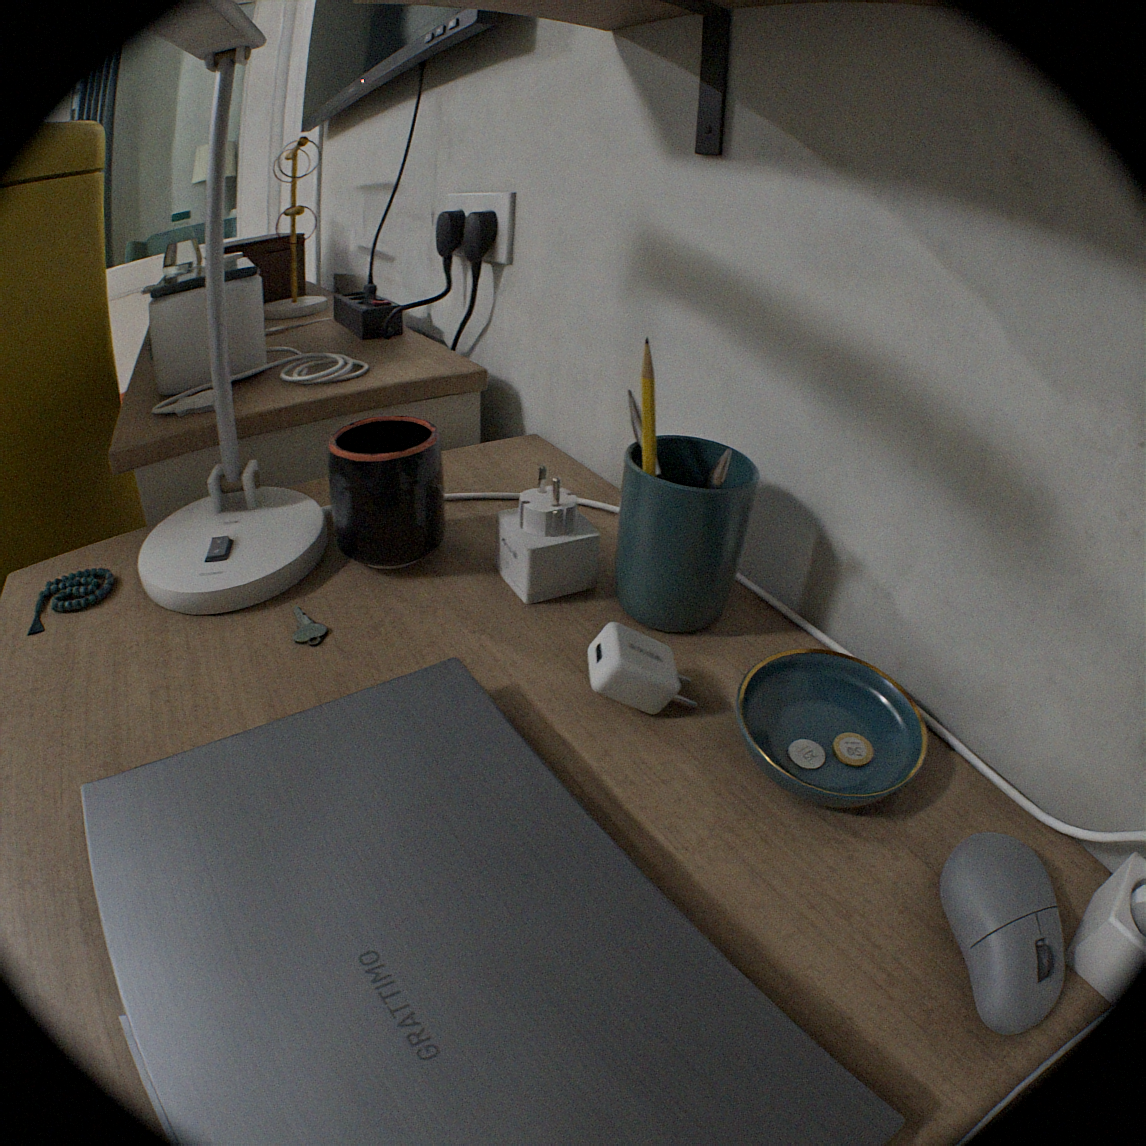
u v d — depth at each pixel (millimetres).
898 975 201
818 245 319
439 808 250
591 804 284
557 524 401
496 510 511
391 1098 142
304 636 364
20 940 158
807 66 262
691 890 246
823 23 235
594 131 441
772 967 212
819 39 244
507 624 392
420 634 379
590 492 547
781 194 325
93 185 733
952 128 211
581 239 504
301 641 360
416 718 291
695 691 352
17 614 348
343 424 595
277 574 393
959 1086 145
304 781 252
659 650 339
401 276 881
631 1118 142
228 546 408
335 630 375
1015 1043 154
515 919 209
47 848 207
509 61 497
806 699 342
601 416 557
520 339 637
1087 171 158
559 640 383
